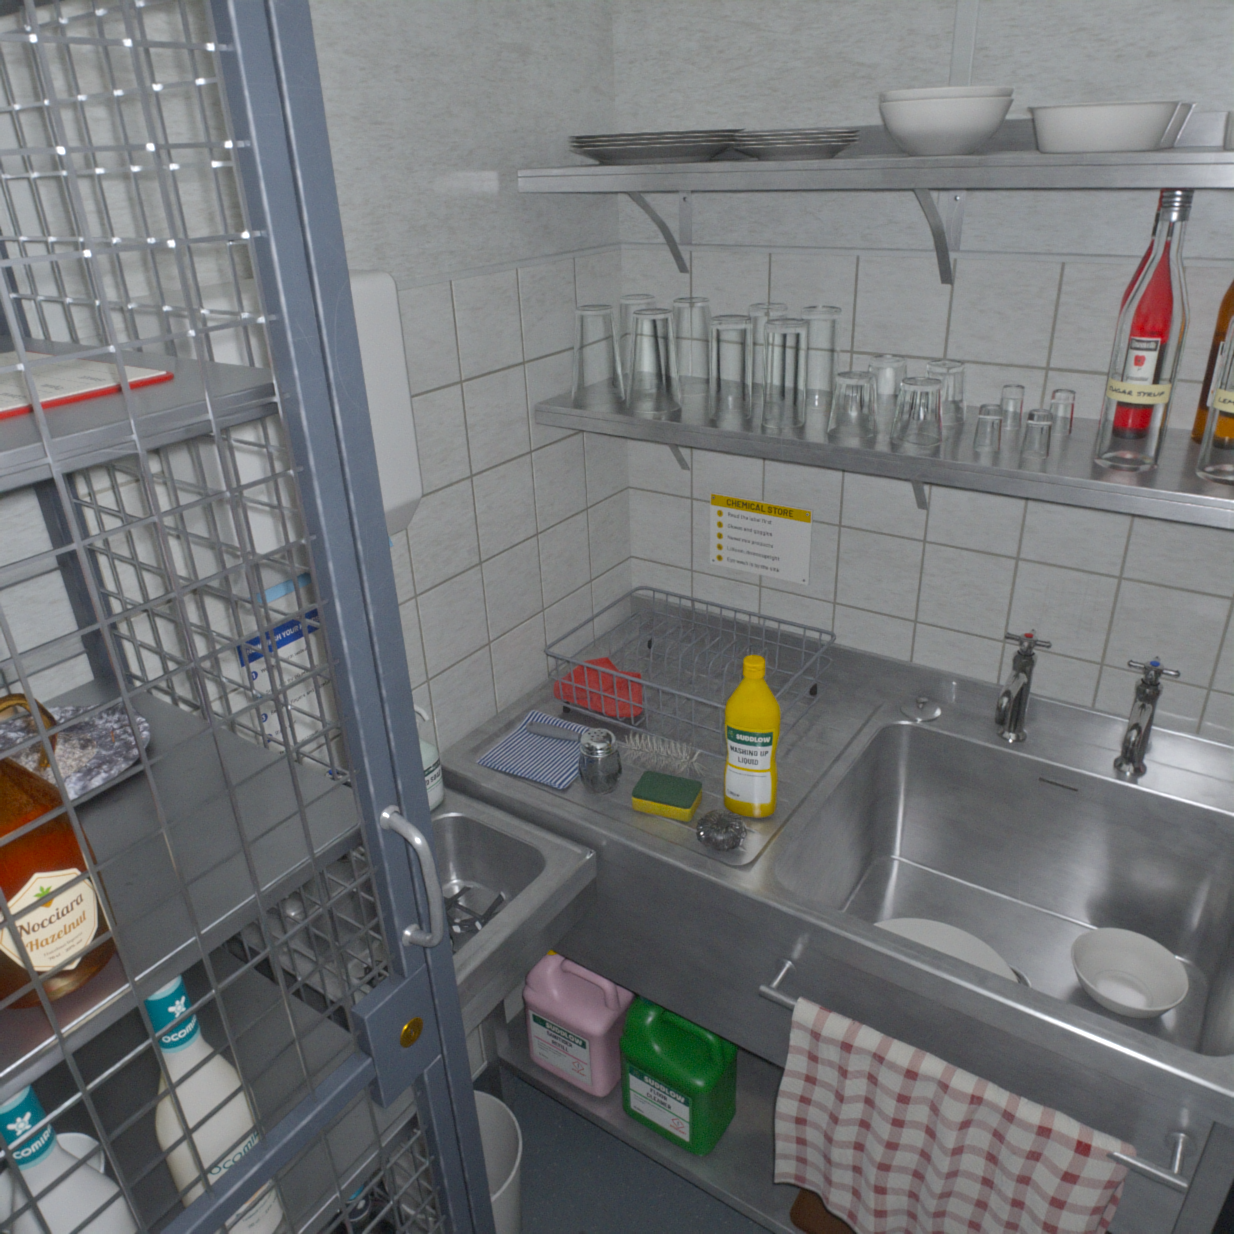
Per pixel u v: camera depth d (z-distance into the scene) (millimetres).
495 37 1379
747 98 1505
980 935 1565
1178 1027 1387
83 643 1049
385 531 713
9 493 975
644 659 1882
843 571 1726
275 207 578
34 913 609
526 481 1656
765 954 1308
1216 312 1256
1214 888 1431
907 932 1556
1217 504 1083
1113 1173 1039
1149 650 1472
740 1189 1621
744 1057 1858
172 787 860
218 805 834
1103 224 1297
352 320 645
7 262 474
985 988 1116
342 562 685
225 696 930
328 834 792
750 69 1485
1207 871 1430
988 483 1224
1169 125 1033
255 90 550
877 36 1365
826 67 1421
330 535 671
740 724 1360
